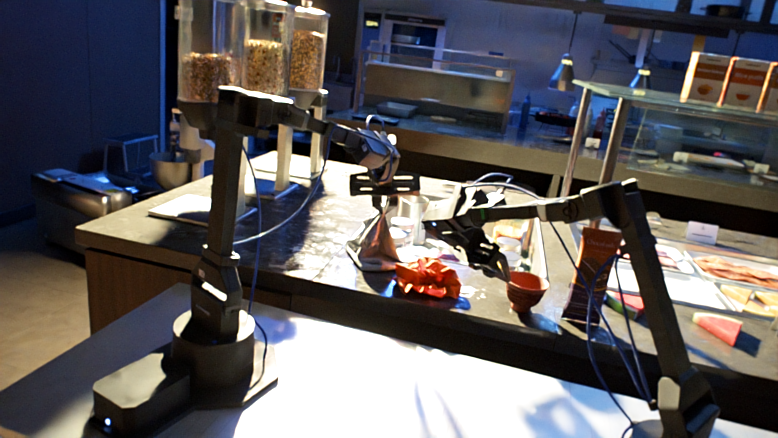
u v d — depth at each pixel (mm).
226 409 782
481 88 3965
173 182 3081
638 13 3480
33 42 3401
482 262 972
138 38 4360
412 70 4048
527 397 898
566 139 3539
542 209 763
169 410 744
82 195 2949
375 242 1253
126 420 688
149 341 921
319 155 1936
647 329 1083
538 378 956
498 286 1202
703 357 998
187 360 797
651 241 695
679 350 676
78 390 779
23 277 2836
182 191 1587
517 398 892
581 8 3552
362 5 6319
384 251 1264
